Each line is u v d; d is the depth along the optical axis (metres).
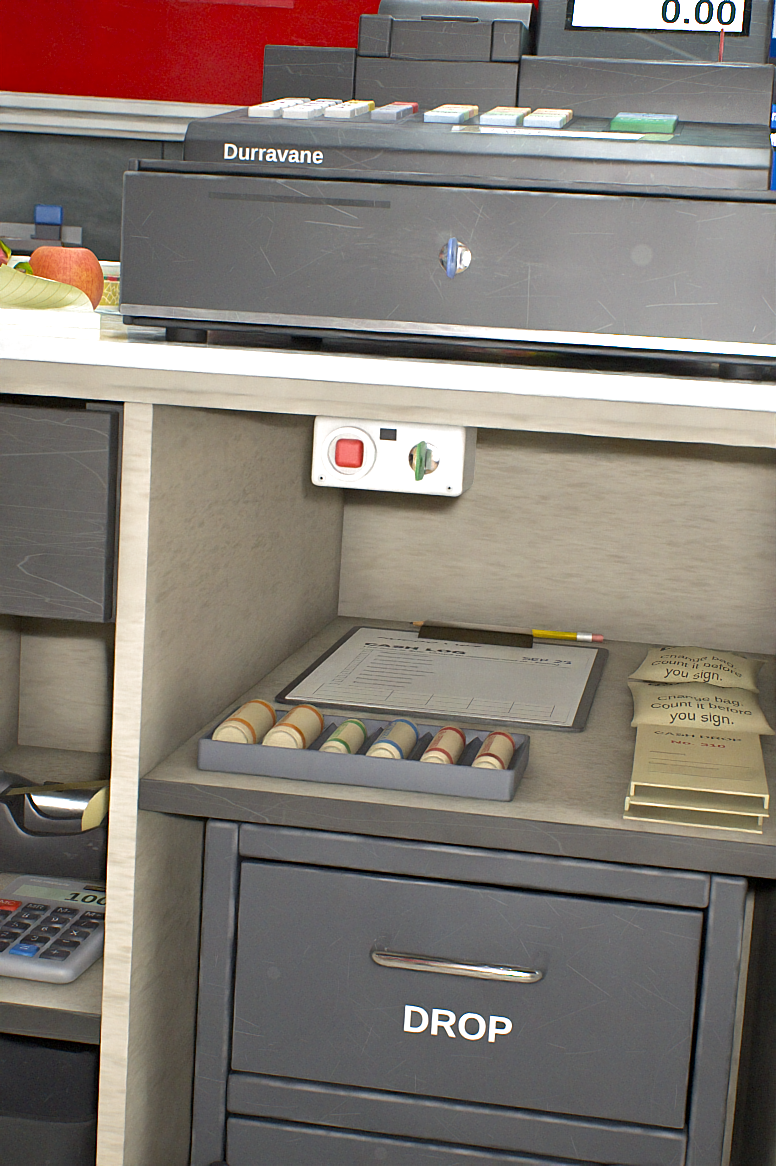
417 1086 1.183
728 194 1.069
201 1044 1.207
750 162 1.089
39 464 1.108
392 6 1.368
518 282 1.085
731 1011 1.143
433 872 1.163
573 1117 1.175
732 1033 1.146
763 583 1.666
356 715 1.342
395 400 1.055
